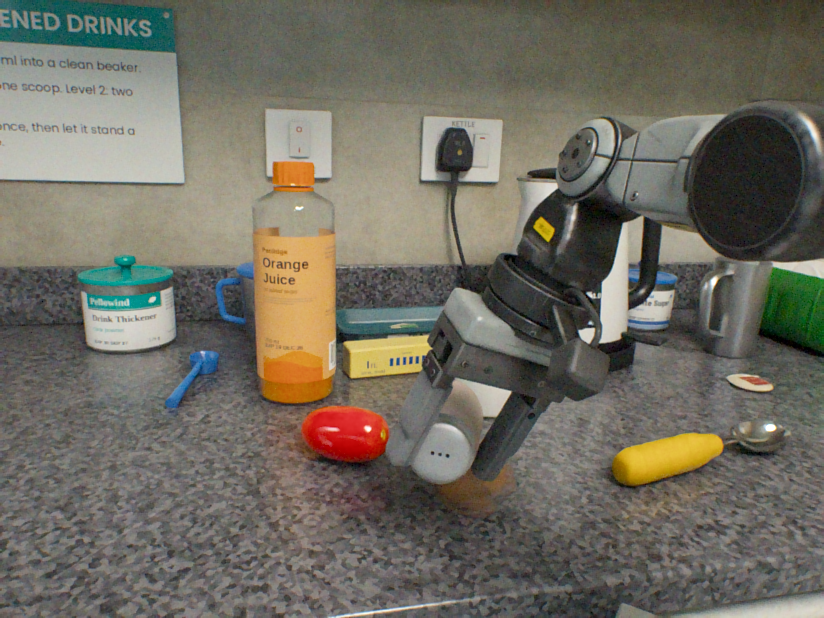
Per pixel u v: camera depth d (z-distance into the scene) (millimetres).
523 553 386
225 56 801
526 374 327
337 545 388
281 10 800
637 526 418
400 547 388
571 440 541
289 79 825
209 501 431
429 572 366
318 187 870
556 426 568
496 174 910
